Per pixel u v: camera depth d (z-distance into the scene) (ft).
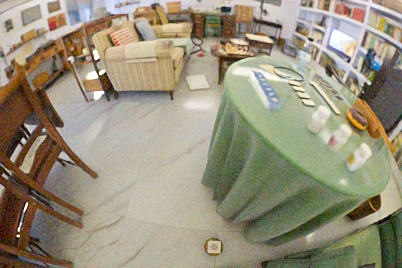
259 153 1.162
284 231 1.381
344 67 7.040
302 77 1.906
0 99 0.712
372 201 1.987
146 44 3.840
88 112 5.015
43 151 1.861
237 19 11.464
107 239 2.271
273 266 1.540
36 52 5.542
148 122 4.607
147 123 4.577
